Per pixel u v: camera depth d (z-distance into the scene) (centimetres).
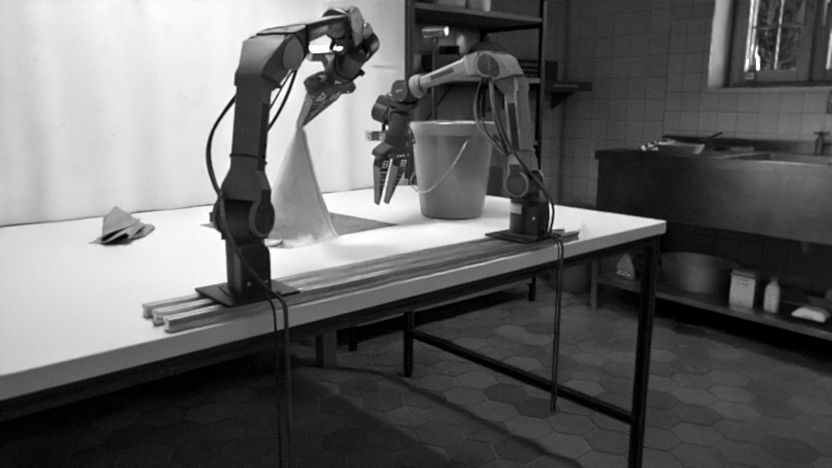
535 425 240.3
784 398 262.9
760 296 329.6
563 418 245.7
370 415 247.4
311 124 238.3
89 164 190.7
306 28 112.8
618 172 347.2
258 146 106.0
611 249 175.3
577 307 378.4
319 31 121.5
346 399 260.8
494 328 343.1
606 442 228.5
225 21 211.0
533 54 427.5
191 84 208.0
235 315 103.6
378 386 273.5
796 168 279.3
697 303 323.4
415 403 257.5
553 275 415.7
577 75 442.3
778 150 347.5
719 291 335.6
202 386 272.1
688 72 381.9
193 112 209.8
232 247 99.9
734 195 301.5
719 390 270.0
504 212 203.5
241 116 106.1
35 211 183.8
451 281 133.5
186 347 97.7
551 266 158.5
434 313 367.1
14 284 122.2
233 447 224.2
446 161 185.3
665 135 395.9
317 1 233.2
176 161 207.4
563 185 462.2
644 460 217.0
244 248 103.6
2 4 171.3
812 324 289.7
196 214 198.2
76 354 88.6
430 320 355.7
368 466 213.0
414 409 252.3
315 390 268.8
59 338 94.6
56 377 86.3
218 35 210.6
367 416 246.6
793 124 341.8
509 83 149.9
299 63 112.3
